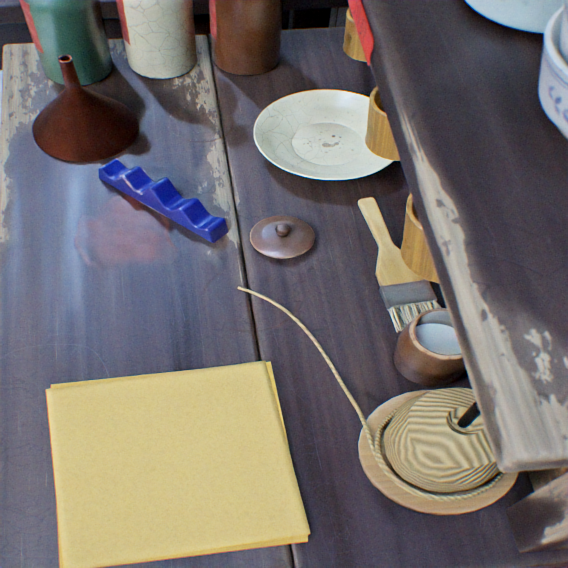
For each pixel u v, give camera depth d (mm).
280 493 640
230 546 619
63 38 820
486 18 347
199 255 770
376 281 758
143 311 735
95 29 829
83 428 667
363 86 901
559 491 535
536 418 245
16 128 855
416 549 623
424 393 610
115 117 826
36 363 704
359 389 697
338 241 783
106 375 699
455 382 702
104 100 820
